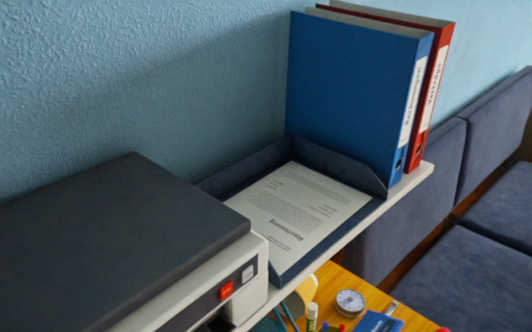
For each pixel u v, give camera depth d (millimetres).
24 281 568
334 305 1324
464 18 1763
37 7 647
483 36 1983
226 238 637
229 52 934
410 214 1760
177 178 753
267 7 968
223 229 647
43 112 703
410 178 1038
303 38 995
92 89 745
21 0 630
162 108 860
